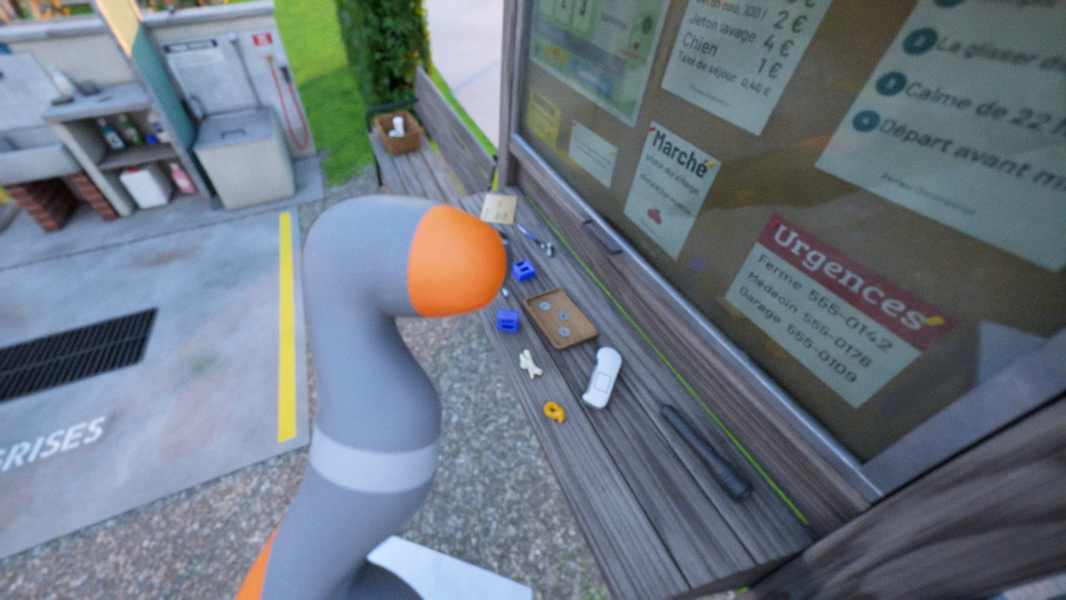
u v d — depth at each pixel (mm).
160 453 1886
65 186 3366
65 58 2901
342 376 418
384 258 408
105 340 2385
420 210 426
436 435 438
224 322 2391
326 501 405
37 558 1670
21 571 1648
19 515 1781
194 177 3040
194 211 3248
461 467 1717
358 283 421
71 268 2869
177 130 2916
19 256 3013
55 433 2014
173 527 1680
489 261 418
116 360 2311
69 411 2088
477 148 2012
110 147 3229
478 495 1642
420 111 2895
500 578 783
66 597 1573
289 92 3358
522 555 1506
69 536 1707
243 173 3061
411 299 411
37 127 3086
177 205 3329
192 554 1610
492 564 1495
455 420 1855
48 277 2823
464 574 791
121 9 2629
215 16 2933
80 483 1838
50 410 2104
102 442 1955
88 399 2123
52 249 3041
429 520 1599
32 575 1634
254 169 3064
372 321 440
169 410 2029
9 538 1727
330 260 432
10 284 2806
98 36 2871
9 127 3058
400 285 407
